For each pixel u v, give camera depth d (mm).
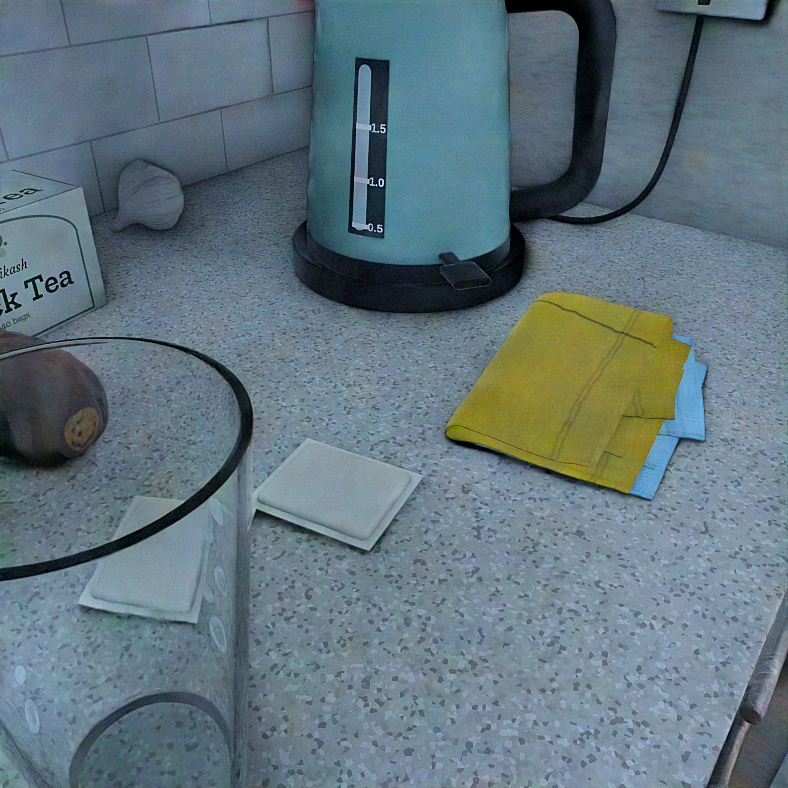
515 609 312
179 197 629
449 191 500
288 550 339
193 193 736
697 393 439
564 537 347
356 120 485
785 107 596
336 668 288
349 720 270
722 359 482
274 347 489
